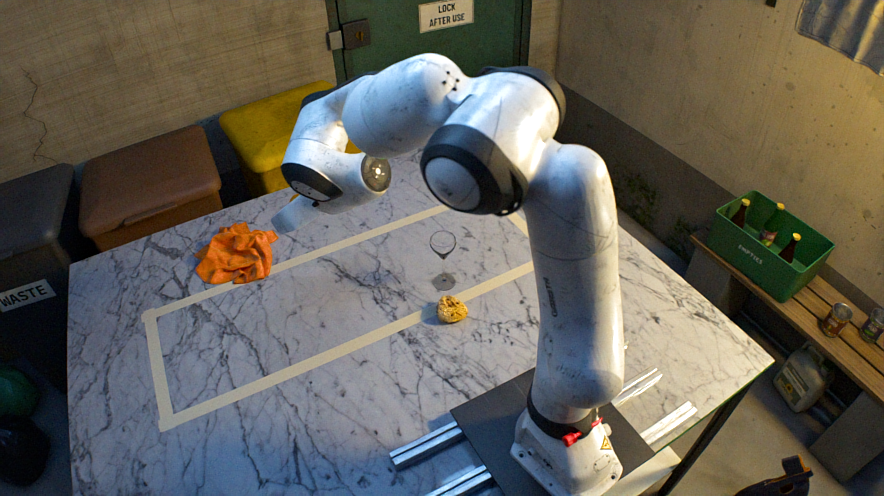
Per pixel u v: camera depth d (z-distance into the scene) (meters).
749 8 1.729
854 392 1.783
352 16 2.240
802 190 1.792
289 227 0.987
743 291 2.075
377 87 0.618
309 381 1.131
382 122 0.623
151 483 0.941
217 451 1.001
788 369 1.847
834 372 1.858
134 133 2.058
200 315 1.283
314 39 2.209
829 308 1.669
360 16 2.258
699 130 2.172
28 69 1.683
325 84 2.157
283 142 1.803
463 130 0.528
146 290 1.355
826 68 1.538
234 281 1.363
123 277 1.396
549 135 0.595
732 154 2.051
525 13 2.642
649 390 1.076
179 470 0.966
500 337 1.206
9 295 1.581
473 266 1.385
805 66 1.610
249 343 1.214
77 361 1.170
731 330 1.181
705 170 2.217
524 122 0.554
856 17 1.127
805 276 1.648
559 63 2.897
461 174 0.526
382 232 1.501
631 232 2.704
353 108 0.659
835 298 1.702
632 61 2.390
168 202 1.608
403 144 0.646
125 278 1.392
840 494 1.563
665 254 2.569
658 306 1.252
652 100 2.365
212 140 2.257
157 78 1.976
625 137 2.625
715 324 1.198
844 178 1.611
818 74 1.575
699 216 2.339
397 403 1.084
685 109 2.203
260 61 2.152
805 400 1.774
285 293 1.334
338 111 0.856
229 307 1.302
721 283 1.930
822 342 1.562
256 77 2.186
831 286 1.748
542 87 0.596
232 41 2.042
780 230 1.881
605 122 2.726
